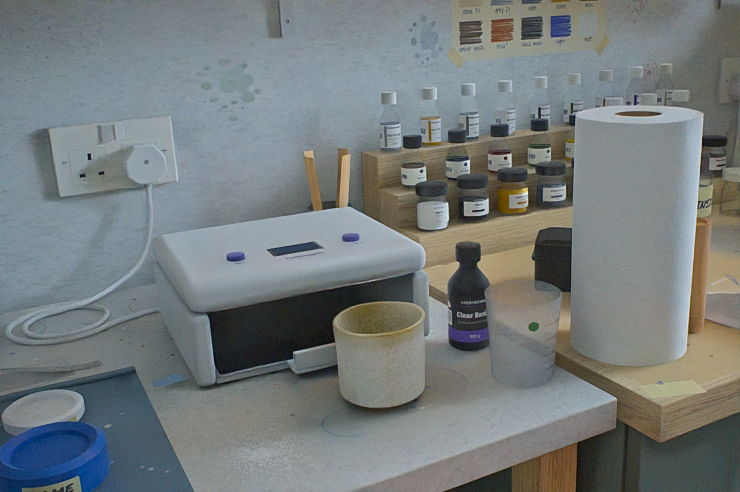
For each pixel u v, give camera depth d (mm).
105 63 964
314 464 612
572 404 683
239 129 1062
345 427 663
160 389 745
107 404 718
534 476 734
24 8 910
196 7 999
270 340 809
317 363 745
